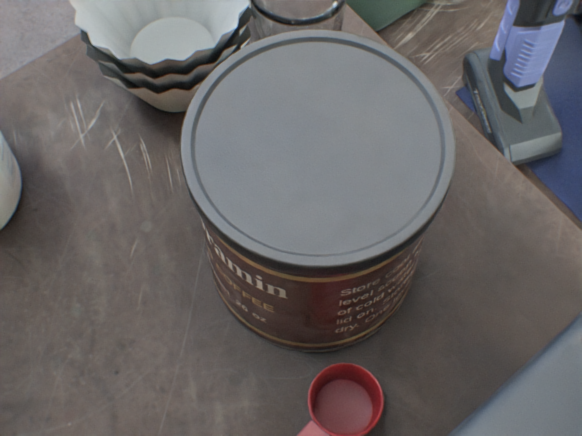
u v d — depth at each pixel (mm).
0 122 551
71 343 484
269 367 478
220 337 486
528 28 560
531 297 496
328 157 390
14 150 542
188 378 475
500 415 155
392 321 490
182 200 525
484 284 500
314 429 438
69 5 1744
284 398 470
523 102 621
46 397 470
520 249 510
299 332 451
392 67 412
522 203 523
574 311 492
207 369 477
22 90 562
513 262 506
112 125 550
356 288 403
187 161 387
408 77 409
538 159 649
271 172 386
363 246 369
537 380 158
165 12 549
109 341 485
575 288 498
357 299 417
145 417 465
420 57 696
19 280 502
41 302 495
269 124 398
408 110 401
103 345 484
